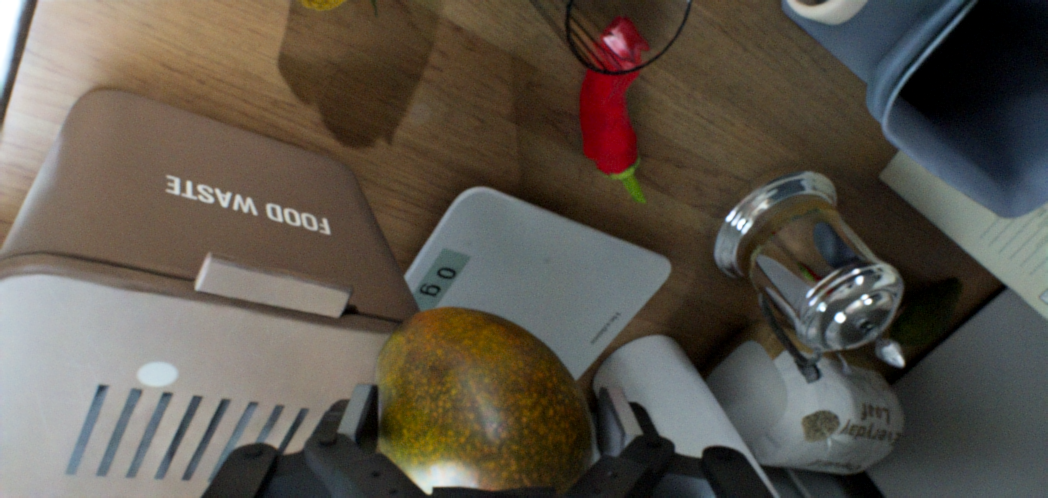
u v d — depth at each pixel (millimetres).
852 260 527
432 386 226
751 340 702
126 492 331
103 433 302
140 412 301
